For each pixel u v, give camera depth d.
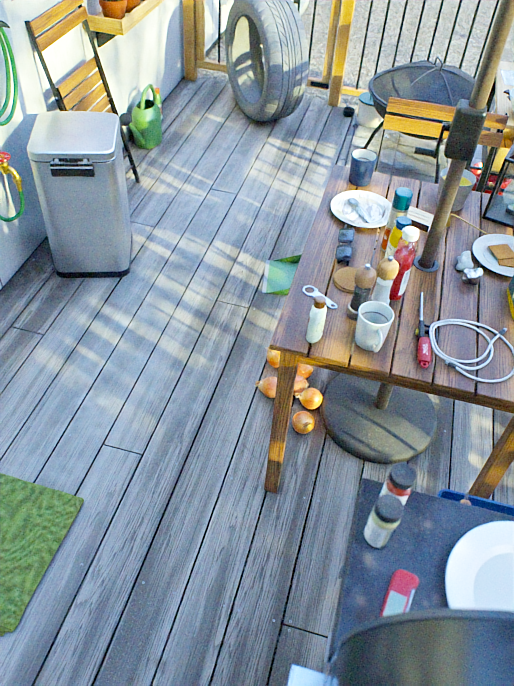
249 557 1.892
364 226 1.854
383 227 1.888
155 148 3.527
